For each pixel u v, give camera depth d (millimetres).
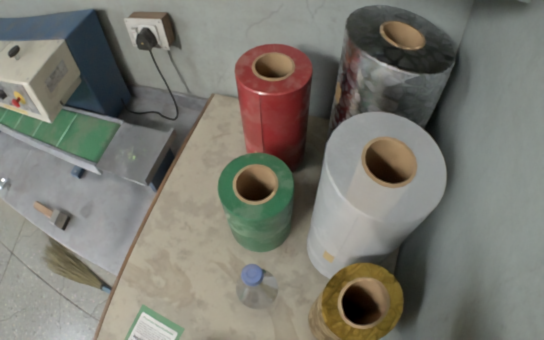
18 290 1464
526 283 203
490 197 342
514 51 306
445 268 428
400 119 476
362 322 561
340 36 693
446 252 446
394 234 433
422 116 537
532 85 259
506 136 322
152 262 742
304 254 742
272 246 724
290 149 751
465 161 465
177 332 656
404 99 492
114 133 944
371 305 535
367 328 437
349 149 452
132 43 856
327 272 678
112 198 945
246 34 778
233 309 684
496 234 298
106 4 798
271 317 672
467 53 518
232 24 763
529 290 196
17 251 1599
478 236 348
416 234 646
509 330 202
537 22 255
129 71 1056
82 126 962
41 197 954
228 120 944
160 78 1039
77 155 905
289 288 704
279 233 677
